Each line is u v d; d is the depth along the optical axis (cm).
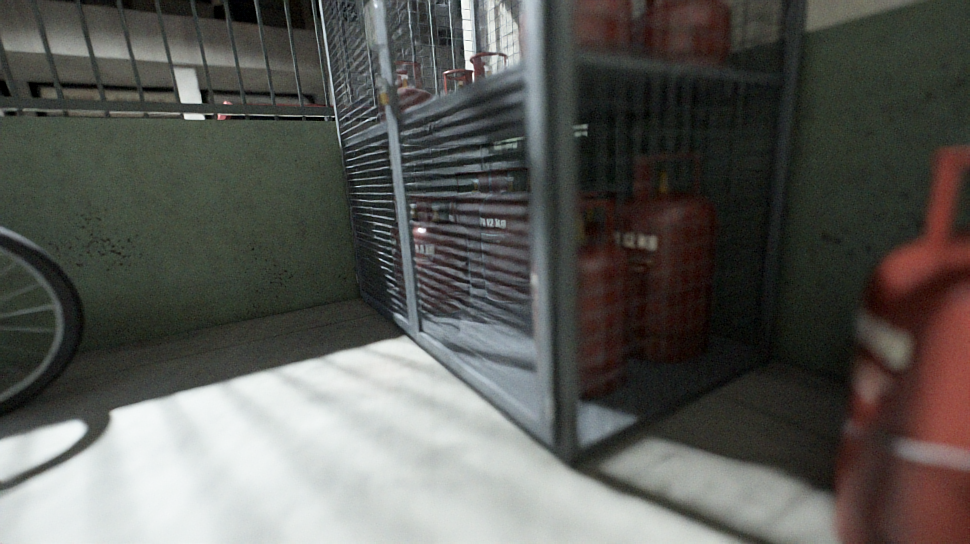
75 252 162.8
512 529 72.1
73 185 159.5
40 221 156.5
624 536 69.4
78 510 83.1
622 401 103.0
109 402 126.3
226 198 185.5
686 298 115.5
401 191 136.7
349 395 121.3
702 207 112.6
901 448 51.0
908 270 52.0
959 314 45.6
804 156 110.6
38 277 120.0
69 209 160.0
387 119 136.2
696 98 119.5
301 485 86.0
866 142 99.6
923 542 51.4
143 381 139.2
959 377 46.2
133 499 85.1
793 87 106.8
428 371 133.4
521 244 180.9
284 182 196.4
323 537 72.9
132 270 172.7
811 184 110.3
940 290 47.6
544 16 68.7
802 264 115.3
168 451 100.3
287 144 194.5
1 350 156.7
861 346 58.5
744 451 87.9
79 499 86.1
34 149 152.7
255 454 97.0
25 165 152.2
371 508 78.7
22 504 85.8
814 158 108.8
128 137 165.4
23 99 152.0
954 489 48.0
